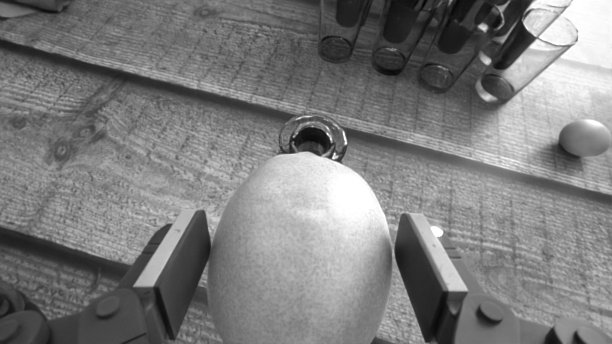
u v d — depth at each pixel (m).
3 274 0.277
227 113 0.380
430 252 0.089
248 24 0.459
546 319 0.294
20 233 0.295
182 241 0.090
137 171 0.334
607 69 0.474
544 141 0.397
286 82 0.411
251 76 0.411
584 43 0.500
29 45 0.407
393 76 0.431
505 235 0.332
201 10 0.466
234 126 0.371
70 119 0.358
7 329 0.062
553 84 0.449
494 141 0.391
